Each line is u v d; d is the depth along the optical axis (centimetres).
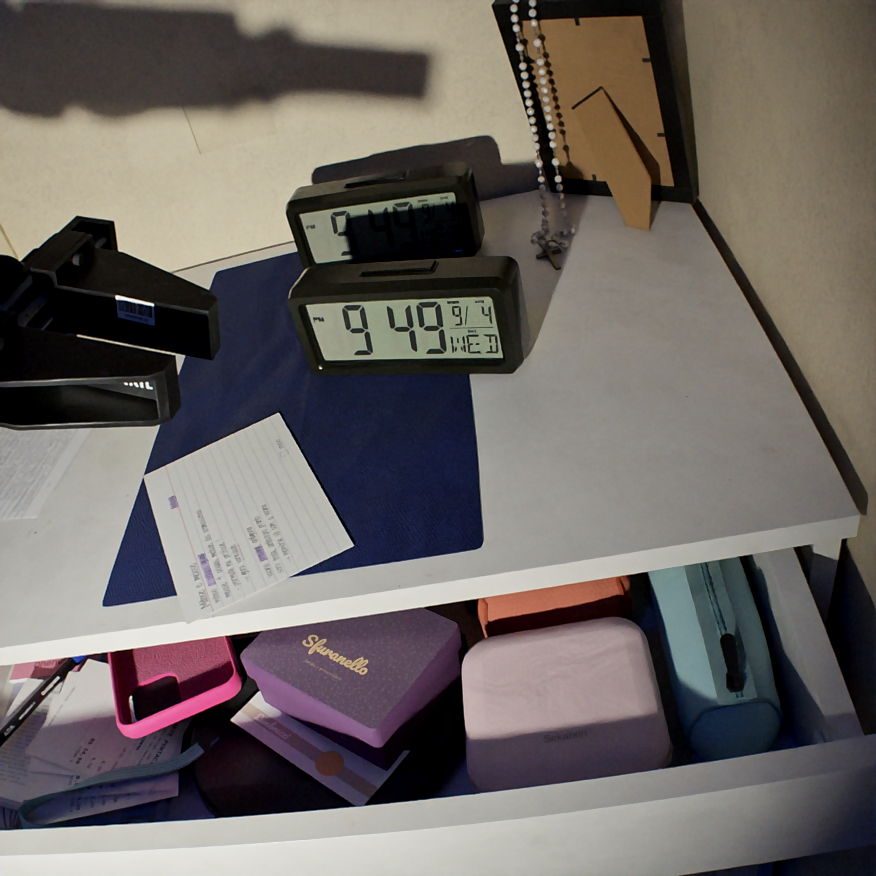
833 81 36.1
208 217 78.0
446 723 48.5
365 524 49.4
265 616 47.2
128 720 51.1
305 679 46.3
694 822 37.9
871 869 49.1
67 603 51.2
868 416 40.8
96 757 52.8
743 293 60.8
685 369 52.3
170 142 72.9
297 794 47.4
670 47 56.1
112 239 40.2
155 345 37.1
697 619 44.7
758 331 53.2
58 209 77.2
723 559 47.5
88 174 74.8
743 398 49.2
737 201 57.1
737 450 46.4
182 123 71.7
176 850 40.6
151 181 75.4
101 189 75.9
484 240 70.0
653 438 48.7
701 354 52.9
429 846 39.5
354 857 40.5
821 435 48.9
